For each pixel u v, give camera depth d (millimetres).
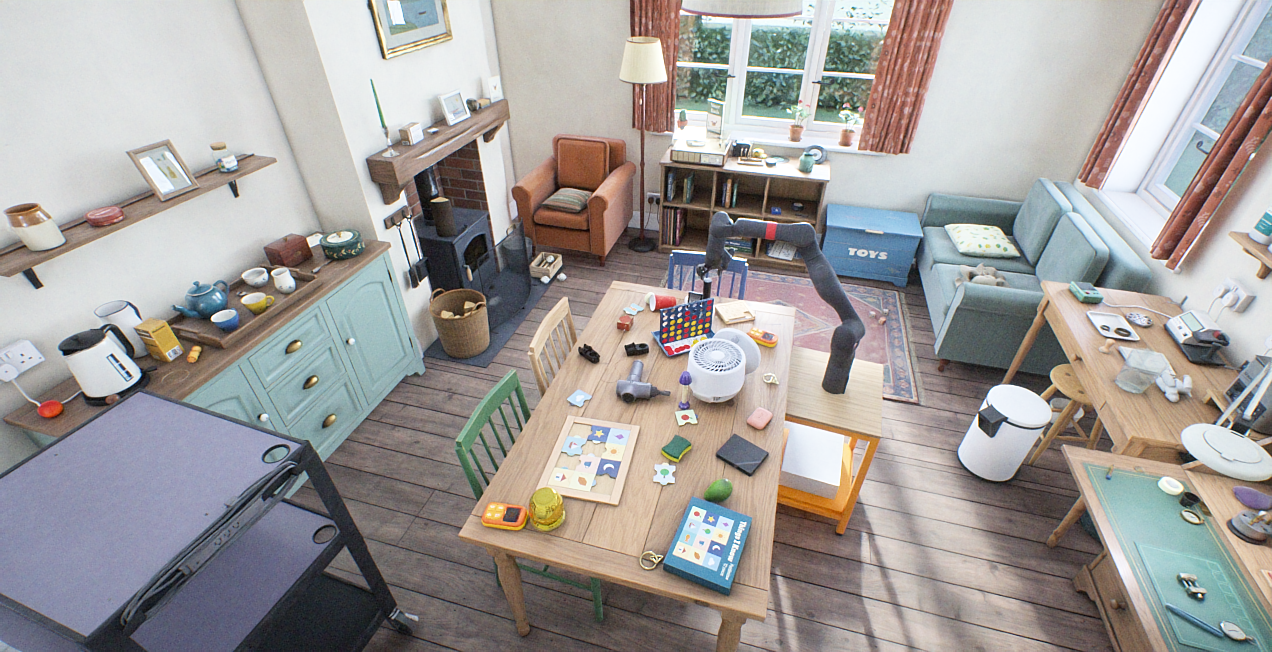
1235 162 2349
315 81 2463
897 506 2600
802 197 4367
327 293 2484
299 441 1515
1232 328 2336
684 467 1840
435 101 3183
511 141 4785
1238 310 2298
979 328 3110
